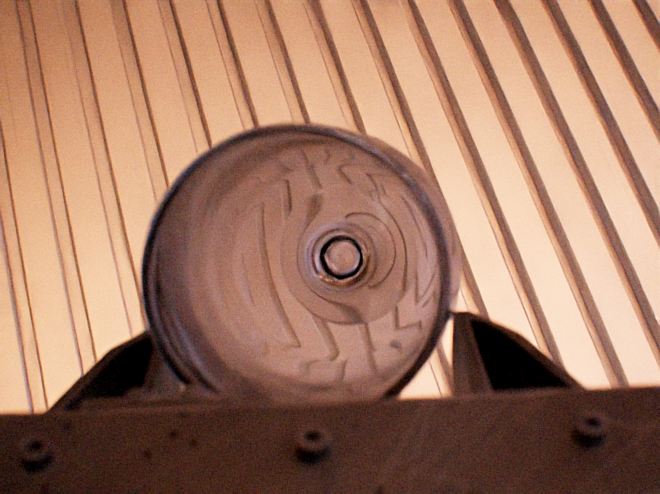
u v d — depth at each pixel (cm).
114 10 88.0
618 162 80.8
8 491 17.0
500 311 74.8
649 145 81.6
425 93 83.2
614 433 17.6
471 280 76.2
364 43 85.3
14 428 17.9
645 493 16.7
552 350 74.2
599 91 83.9
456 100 83.0
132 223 77.3
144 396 18.9
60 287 74.8
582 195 79.3
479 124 82.0
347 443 17.6
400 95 83.5
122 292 74.8
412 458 17.3
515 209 78.6
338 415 18.0
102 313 73.9
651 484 16.8
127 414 18.1
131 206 77.9
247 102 83.9
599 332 75.1
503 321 74.4
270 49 85.0
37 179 78.8
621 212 78.7
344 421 17.9
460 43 85.6
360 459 17.4
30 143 80.2
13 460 17.5
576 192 79.4
